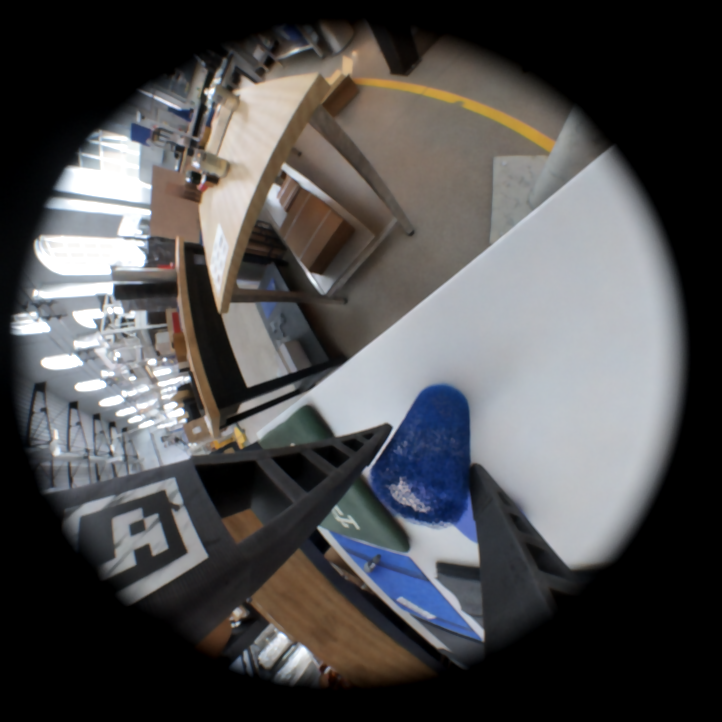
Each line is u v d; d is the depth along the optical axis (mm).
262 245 1221
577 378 61
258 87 200
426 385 126
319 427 199
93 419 7355
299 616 212
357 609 282
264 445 359
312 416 203
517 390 86
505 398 91
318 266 856
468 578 99
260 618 1160
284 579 270
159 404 5621
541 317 71
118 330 2692
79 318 3739
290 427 236
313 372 914
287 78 142
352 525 216
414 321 123
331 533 312
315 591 280
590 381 56
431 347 119
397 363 138
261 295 613
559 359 67
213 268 505
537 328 73
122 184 2059
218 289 482
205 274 795
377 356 148
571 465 62
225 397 548
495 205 490
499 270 81
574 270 53
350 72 472
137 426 14039
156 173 721
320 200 749
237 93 284
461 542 121
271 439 307
